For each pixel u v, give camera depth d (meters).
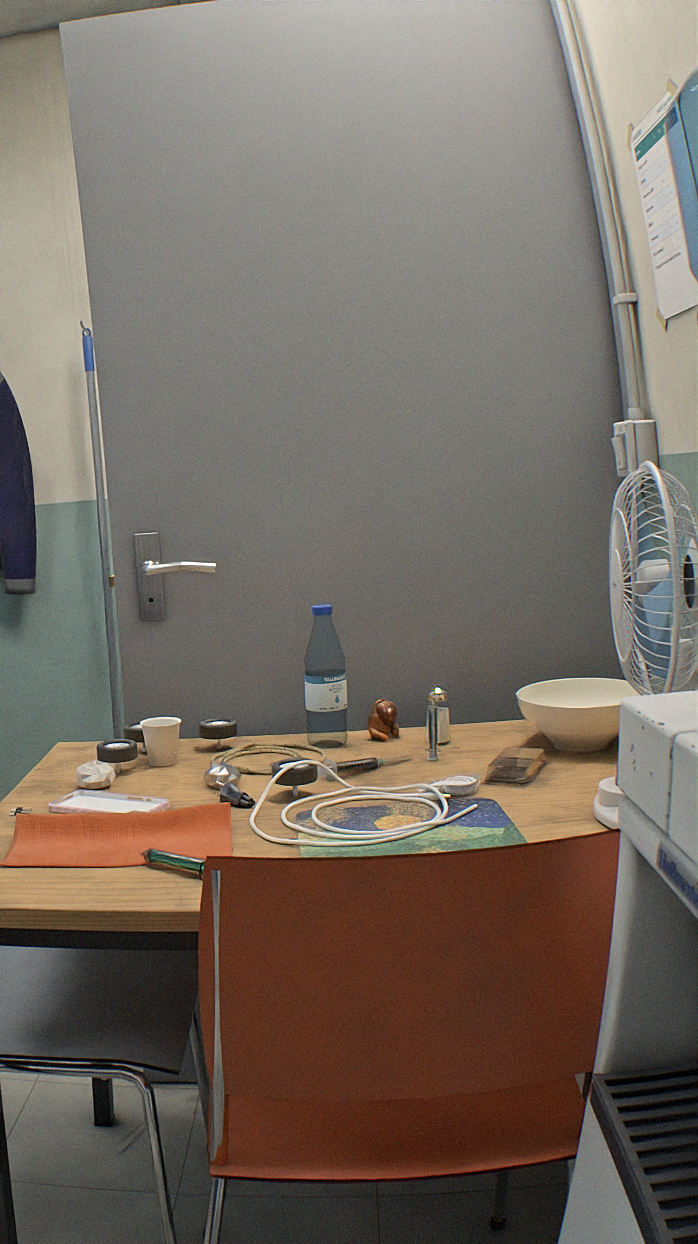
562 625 1.504
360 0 1.502
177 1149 1.521
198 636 1.669
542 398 1.487
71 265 2.737
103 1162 1.508
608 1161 0.578
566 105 1.425
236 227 1.599
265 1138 0.891
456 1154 0.804
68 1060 1.104
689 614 1.230
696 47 0.924
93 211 1.659
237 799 1.204
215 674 1.666
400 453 1.559
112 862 1.051
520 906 0.716
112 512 1.691
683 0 0.920
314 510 1.603
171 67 1.601
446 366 1.527
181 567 1.604
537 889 0.711
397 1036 0.761
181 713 1.685
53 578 2.823
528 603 1.518
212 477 1.643
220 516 1.645
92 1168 1.494
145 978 1.320
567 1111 0.813
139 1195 1.403
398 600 1.577
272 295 1.593
